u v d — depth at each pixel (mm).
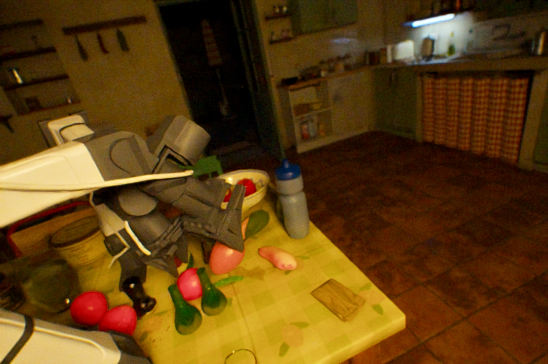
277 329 555
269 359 503
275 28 3442
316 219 2259
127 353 392
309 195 2642
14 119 2868
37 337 320
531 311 1254
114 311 585
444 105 2790
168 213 1005
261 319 583
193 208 436
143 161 349
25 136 2947
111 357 376
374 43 3956
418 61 3010
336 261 694
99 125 3145
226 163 3962
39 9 2653
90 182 323
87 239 887
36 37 2802
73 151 307
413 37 3532
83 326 662
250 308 615
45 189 288
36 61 2964
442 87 2727
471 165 2548
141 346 581
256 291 656
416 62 3008
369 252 1799
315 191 2691
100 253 923
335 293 596
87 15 2788
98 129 3099
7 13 2585
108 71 3004
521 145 2270
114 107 3138
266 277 691
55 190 307
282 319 573
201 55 8338
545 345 1119
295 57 3639
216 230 444
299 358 494
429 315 1333
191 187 424
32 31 2873
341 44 3794
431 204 2132
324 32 3668
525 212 1850
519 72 2332
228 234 471
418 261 1648
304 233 794
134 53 3032
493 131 2411
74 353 349
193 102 8111
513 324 1219
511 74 2148
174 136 401
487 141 2492
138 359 402
